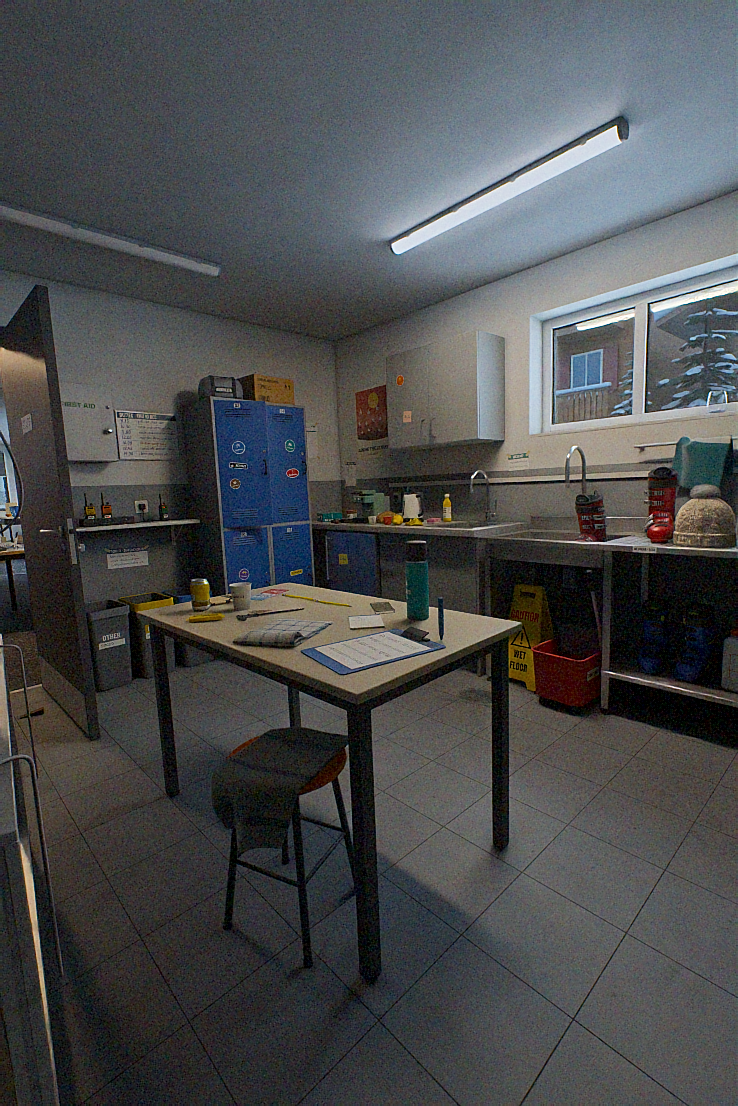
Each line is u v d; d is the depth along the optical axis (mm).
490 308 3362
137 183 2135
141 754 2303
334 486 4645
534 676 2831
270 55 1535
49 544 2555
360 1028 1097
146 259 2820
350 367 4412
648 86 1714
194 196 2243
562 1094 965
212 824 1795
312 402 4411
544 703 2654
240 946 1307
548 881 1481
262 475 3465
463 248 2835
